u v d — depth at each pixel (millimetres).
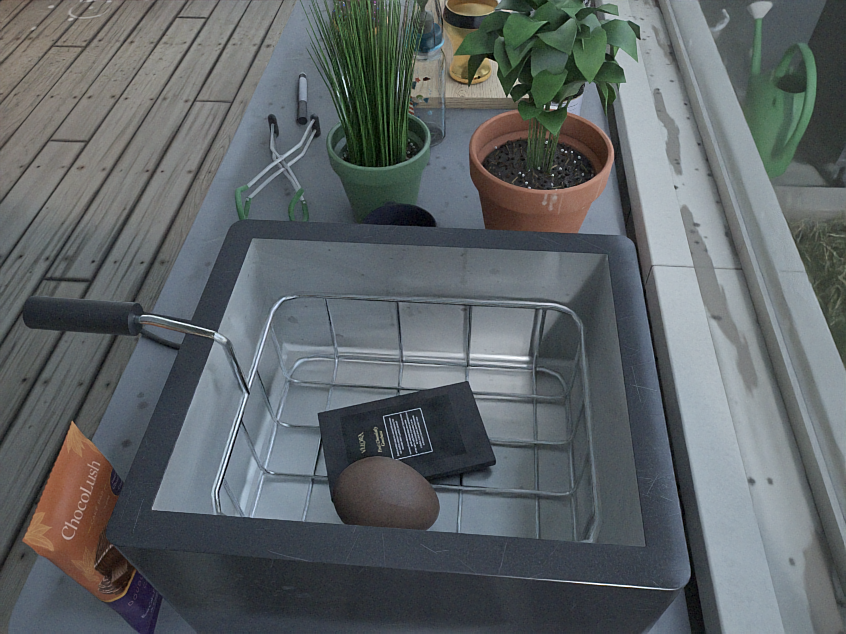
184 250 809
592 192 669
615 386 456
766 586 494
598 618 390
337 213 848
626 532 405
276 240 527
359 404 569
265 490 534
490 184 671
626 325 461
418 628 435
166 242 1904
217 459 477
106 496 438
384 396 591
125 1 2925
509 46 560
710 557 509
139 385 679
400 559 358
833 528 507
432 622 423
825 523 518
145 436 411
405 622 428
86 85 2472
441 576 359
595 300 548
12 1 2947
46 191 2065
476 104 992
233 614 447
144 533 370
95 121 2315
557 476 537
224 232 828
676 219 760
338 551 362
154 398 669
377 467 475
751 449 568
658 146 851
